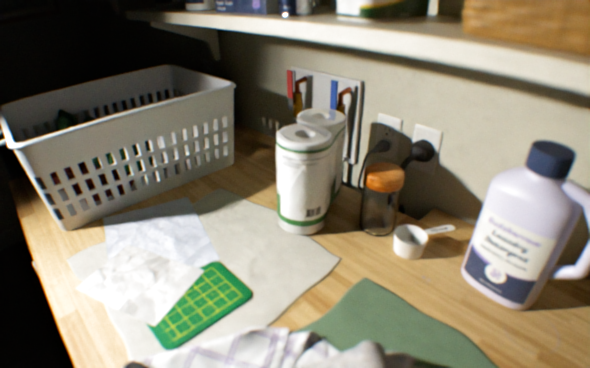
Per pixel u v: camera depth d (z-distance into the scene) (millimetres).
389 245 750
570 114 570
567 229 486
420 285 652
